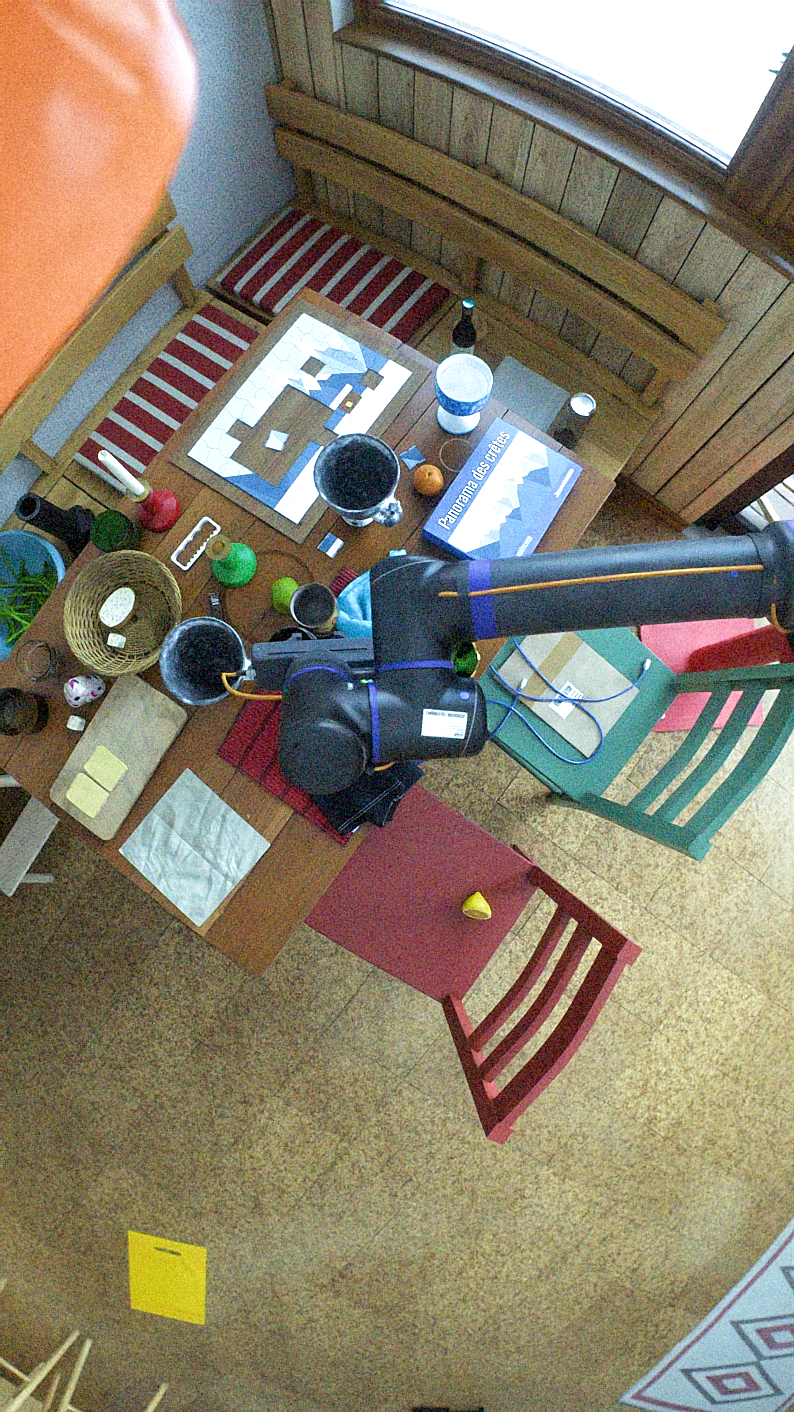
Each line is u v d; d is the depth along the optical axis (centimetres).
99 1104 179.7
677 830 98.1
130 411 143.5
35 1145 178.3
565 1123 179.5
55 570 143.8
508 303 149.2
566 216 111.9
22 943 183.5
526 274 129.3
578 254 114.5
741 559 63.3
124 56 13.6
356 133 114.9
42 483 146.5
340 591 114.6
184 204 124.3
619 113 88.7
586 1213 176.9
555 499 111.1
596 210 105.9
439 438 117.0
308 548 115.5
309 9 90.5
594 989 92.8
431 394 117.7
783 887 184.6
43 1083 180.0
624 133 91.6
